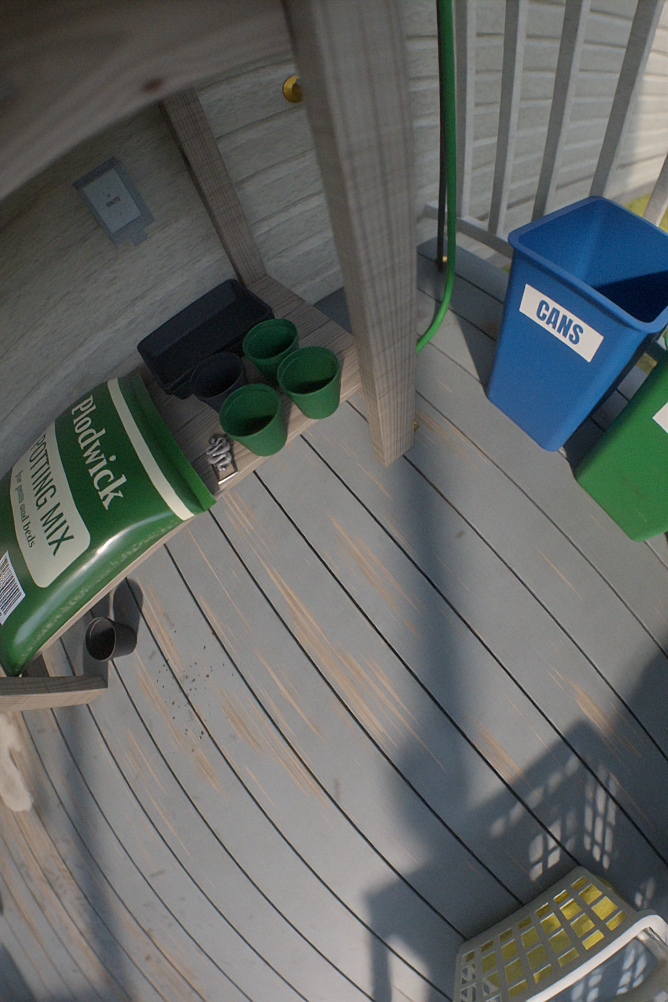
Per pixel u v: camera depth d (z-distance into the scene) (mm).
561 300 451
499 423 800
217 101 437
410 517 762
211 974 438
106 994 397
